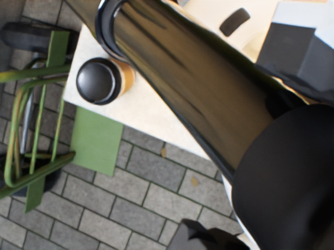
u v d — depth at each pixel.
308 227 0.067
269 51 0.079
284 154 0.073
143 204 1.637
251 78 0.092
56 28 1.511
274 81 0.091
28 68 1.287
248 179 0.080
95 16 0.152
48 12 1.586
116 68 0.601
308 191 0.067
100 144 1.640
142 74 0.132
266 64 0.079
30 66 1.328
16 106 1.198
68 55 1.602
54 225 1.832
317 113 0.075
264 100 0.086
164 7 0.130
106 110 0.727
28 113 1.583
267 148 0.077
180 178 1.548
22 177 1.369
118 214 1.692
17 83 1.725
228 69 0.097
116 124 1.591
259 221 0.077
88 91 0.618
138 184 1.624
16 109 1.201
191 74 0.105
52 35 1.276
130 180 1.633
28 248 1.923
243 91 0.091
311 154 0.069
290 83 0.085
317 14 0.067
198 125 0.101
